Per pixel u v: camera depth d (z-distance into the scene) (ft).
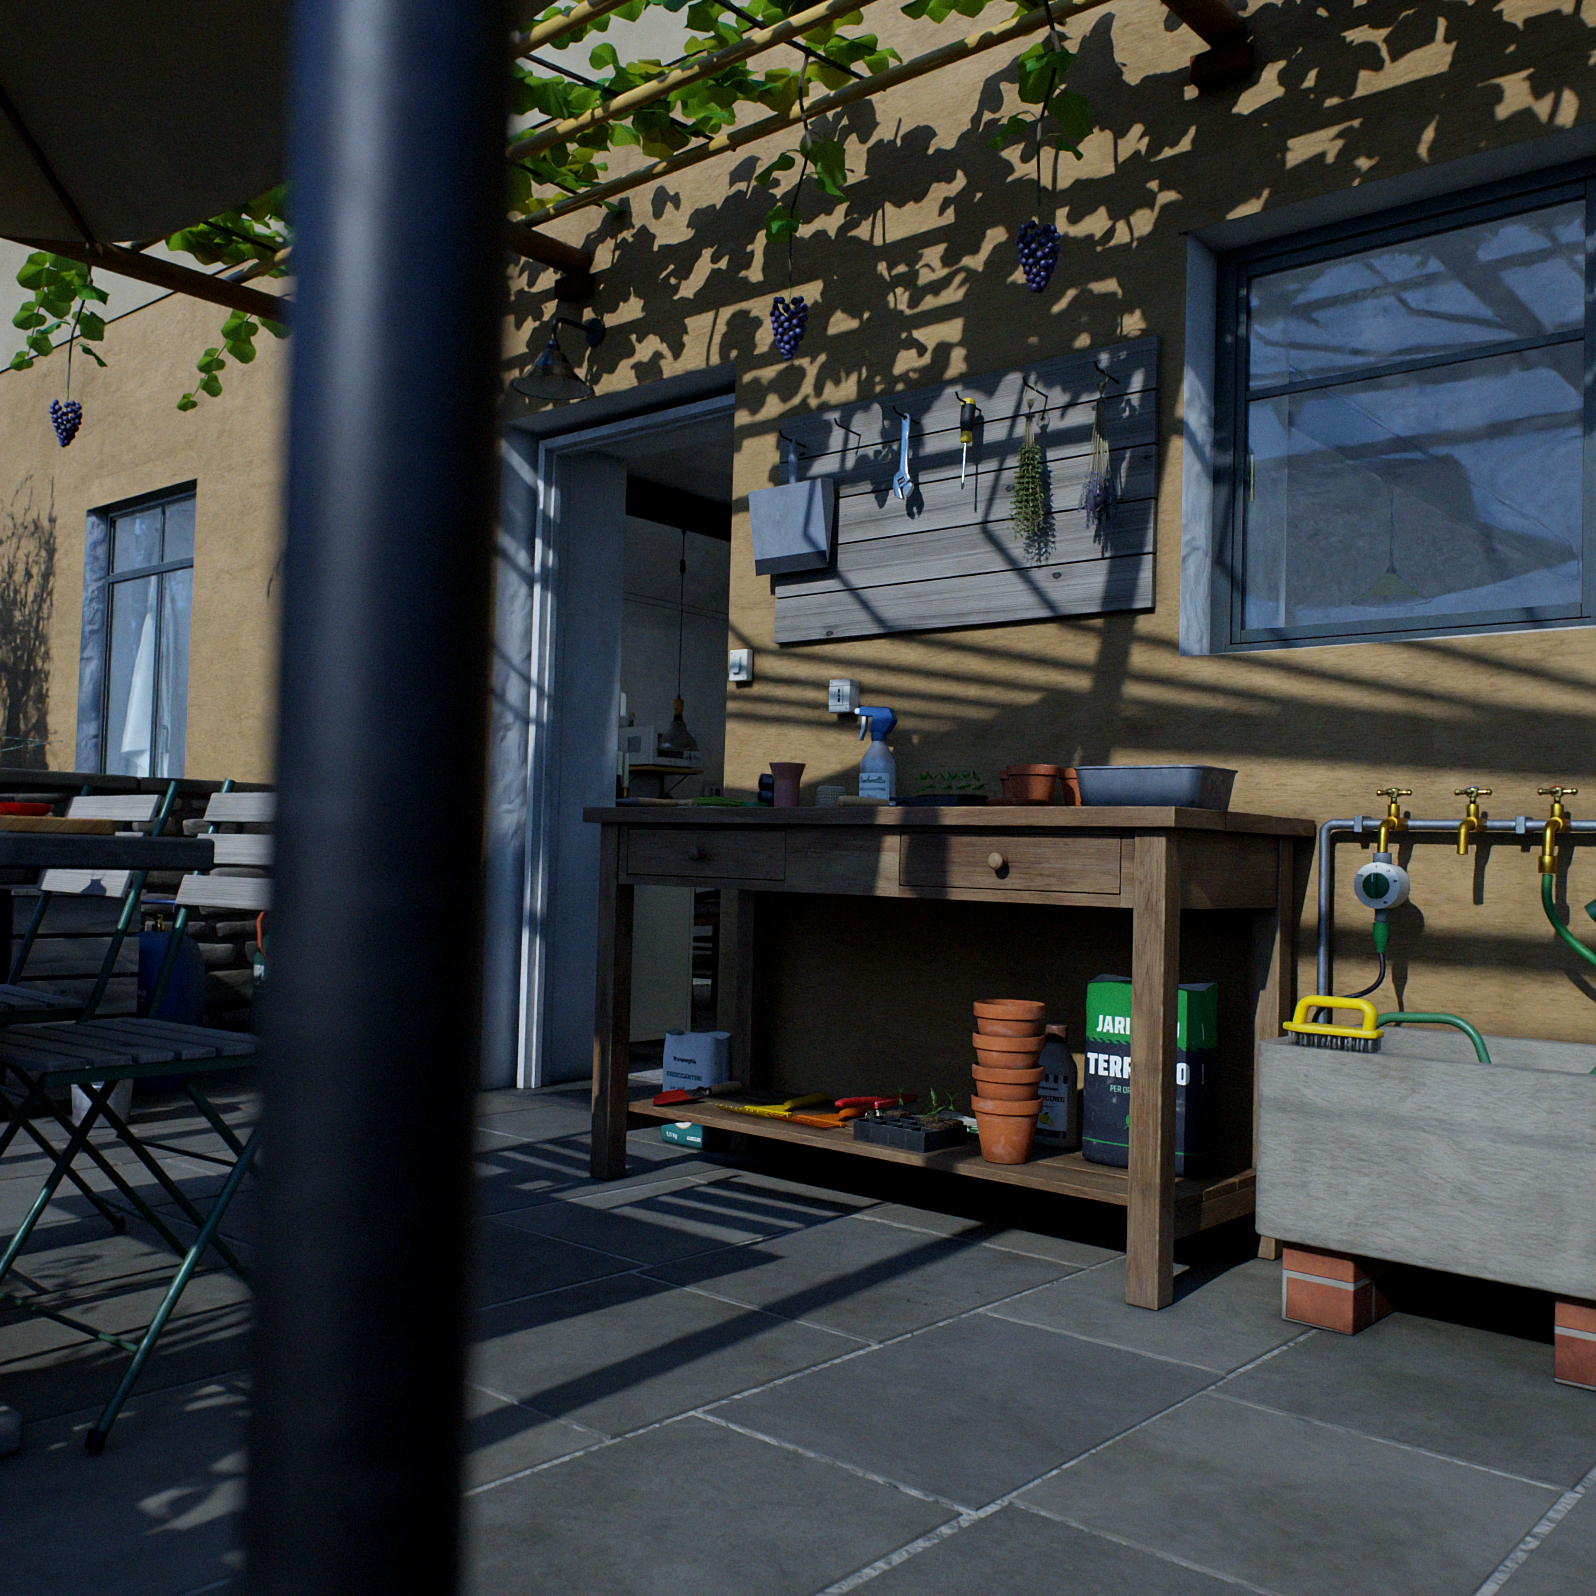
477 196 0.733
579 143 13.349
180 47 7.993
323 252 0.717
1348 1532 5.667
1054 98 9.980
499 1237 9.632
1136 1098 8.542
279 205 14.512
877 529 12.259
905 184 12.327
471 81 0.730
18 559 23.479
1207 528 10.862
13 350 23.944
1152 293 10.803
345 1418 0.692
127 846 5.798
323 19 0.723
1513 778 9.081
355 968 0.699
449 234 0.722
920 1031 11.849
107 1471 5.908
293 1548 0.690
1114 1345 7.818
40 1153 11.791
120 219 9.835
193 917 16.338
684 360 13.925
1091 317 11.120
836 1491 5.909
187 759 19.692
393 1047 0.702
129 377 21.278
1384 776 9.581
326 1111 0.696
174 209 9.266
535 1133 13.211
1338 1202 7.997
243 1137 12.658
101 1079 6.165
